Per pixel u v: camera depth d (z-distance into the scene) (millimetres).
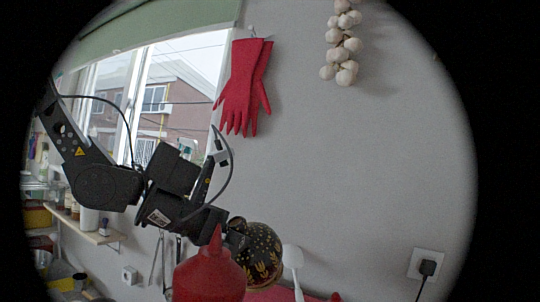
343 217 549
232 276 196
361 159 531
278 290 516
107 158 242
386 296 497
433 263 427
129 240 911
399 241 490
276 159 627
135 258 894
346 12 518
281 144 621
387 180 504
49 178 1346
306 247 588
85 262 1099
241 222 345
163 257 788
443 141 446
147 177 259
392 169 499
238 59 624
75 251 1153
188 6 765
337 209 555
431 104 456
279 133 624
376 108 514
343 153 550
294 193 604
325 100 569
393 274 493
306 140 591
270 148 635
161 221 276
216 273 189
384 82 504
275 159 629
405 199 486
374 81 514
